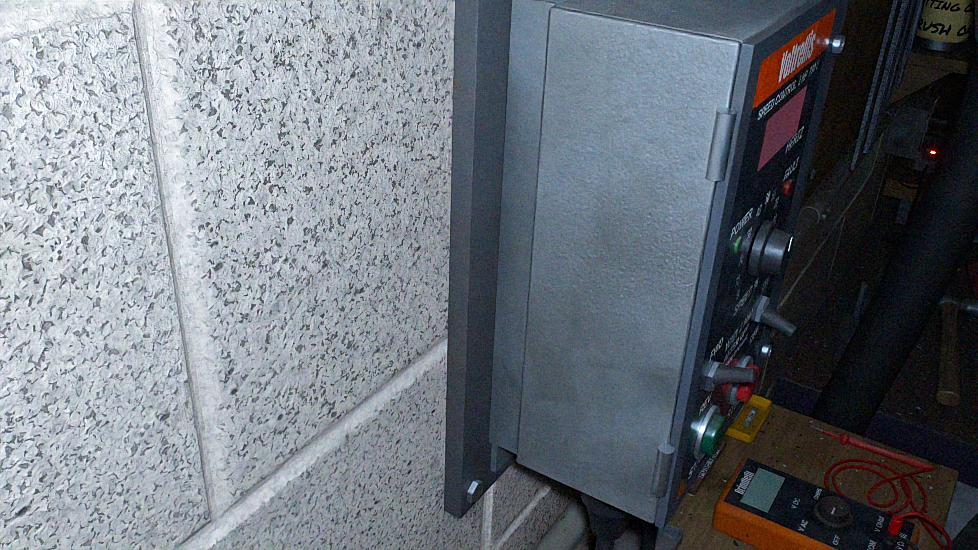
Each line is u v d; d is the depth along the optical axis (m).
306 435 0.381
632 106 0.376
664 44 0.358
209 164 0.290
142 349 0.289
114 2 0.246
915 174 1.963
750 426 0.988
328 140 0.336
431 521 0.515
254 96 0.297
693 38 0.351
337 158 0.344
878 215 2.123
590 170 0.400
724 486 0.907
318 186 0.339
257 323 0.333
